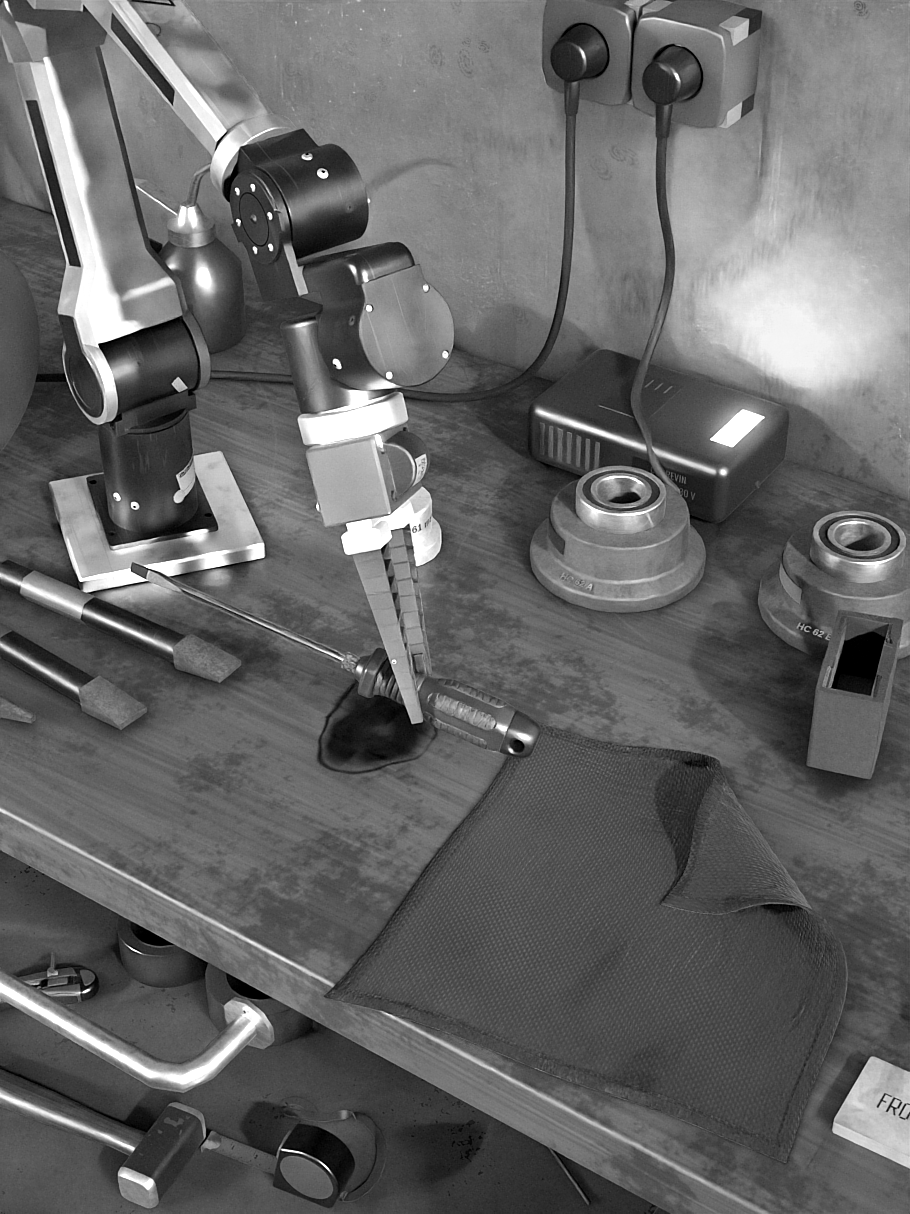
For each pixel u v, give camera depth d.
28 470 1.481
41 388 1.579
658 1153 0.976
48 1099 1.890
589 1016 1.046
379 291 1.021
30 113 1.267
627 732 1.235
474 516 1.430
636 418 1.425
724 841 1.121
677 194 1.435
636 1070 1.016
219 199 1.709
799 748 1.222
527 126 1.482
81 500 1.424
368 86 1.550
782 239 1.404
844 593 1.277
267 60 1.597
